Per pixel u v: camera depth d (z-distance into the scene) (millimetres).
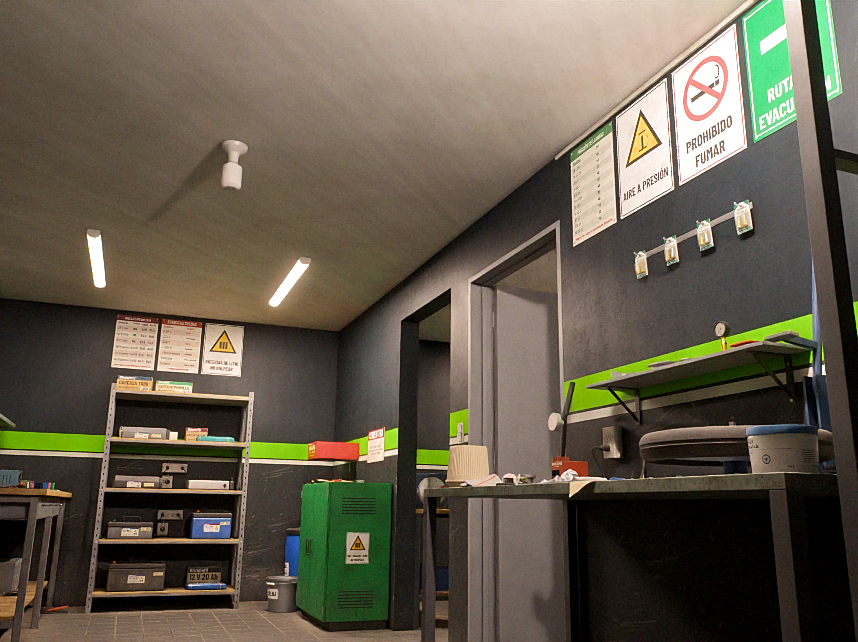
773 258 2235
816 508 2007
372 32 2632
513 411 4200
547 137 3356
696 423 2469
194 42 2706
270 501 6577
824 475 1335
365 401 6085
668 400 2611
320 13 2535
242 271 5354
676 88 2743
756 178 2331
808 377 1891
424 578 2787
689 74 2682
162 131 3357
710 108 2559
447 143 3426
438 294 4794
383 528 5146
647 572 2622
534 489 2099
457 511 4176
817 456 1363
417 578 5145
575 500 3089
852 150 2016
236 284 5673
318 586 5053
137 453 6274
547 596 4036
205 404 6559
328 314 6518
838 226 1330
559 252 3415
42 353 6181
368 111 3159
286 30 2629
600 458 2954
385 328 5780
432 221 4362
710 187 2522
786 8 1461
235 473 6522
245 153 3554
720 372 2390
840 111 2065
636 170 2922
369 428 5905
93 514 6056
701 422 2447
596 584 2894
